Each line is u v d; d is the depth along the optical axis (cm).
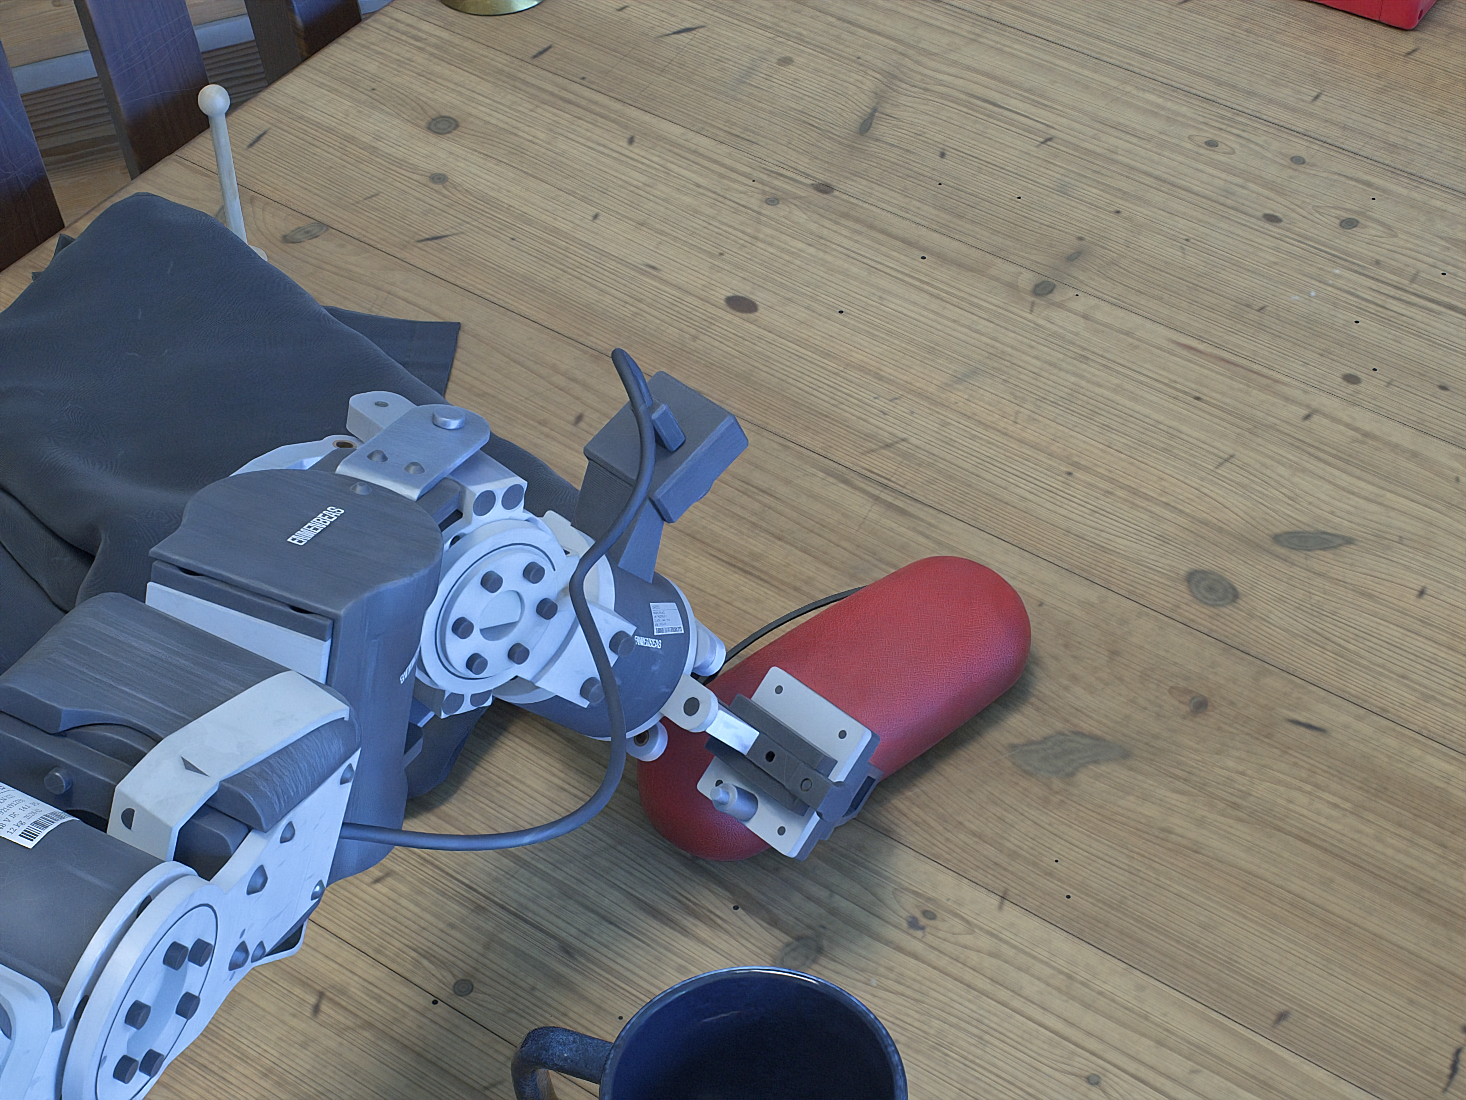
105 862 56.9
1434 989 86.9
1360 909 89.3
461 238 116.3
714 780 84.5
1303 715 95.5
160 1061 58.5
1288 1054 85.3
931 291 112.9
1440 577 100.2
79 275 108.2
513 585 74.9
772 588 100.7
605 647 78.8
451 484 72.5
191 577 65.4
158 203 110.5
